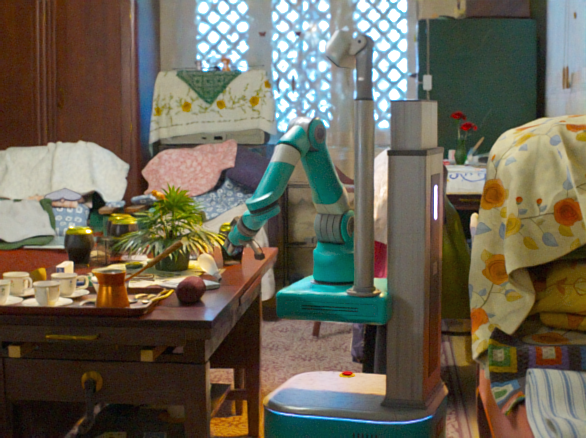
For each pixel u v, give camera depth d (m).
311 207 6.614
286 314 2.780
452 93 5.828
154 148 6.463
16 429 2.502
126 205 6.097
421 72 5.834
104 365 2.360
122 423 2.886
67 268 2.694
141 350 2.256
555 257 2.391
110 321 2.220
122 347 2.348
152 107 5.983
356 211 2.704
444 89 5.830
